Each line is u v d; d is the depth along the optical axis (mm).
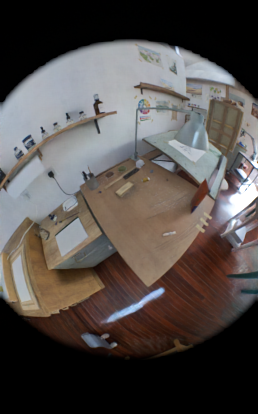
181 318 336
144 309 532
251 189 1118
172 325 288
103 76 202
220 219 1002
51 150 386
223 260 650
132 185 565
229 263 581
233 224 768
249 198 1012
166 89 389
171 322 329
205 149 216
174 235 370
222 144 865
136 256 342
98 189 607
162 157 1193
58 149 415
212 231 940
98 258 731
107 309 548
